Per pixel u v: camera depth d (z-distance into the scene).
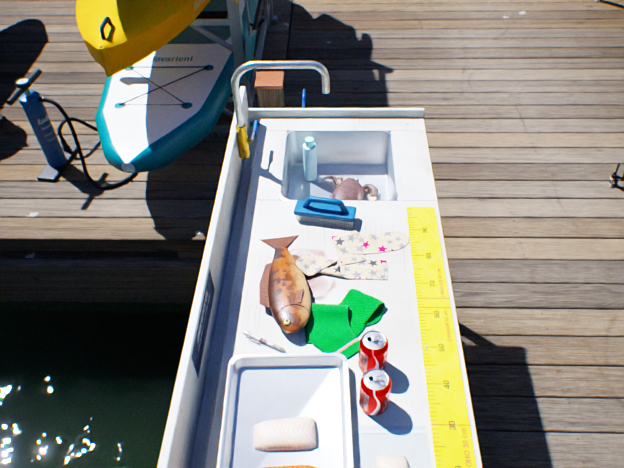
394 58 4.122
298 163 2.147
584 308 2.600
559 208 3.038
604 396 2.300
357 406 1.318
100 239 2.765
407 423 1.288
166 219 3.038
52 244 2.798
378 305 1.482
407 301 1.520
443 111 3.659
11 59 4.214
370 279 1.571
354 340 1.433
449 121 3.586
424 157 1.928
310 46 4.258
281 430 1.252
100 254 2.876
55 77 4.031
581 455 2.138
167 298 3.007
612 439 2.177
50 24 4.588
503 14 4.546
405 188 1.824
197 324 1.332
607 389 2.320
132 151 2.617
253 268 1.608
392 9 4.642
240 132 1.817
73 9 4.754
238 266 1.615
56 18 4.649
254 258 1.634
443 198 3.121
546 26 4.398
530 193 3.122
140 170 2.637
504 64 4.034
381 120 2.076
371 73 3.987
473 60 4.079
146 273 2.864
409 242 1.664
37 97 3.025
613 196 3.093
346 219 1.685
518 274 2.737
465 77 3.929
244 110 1.987
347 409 1.276
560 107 3.664
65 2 4.848
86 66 4.126
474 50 4.172
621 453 2.140
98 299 3.030
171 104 2.943
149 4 2.483
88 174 3.214
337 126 2.056
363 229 1.704
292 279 1.520
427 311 1.491
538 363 2.407
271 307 1.468
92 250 2.822
